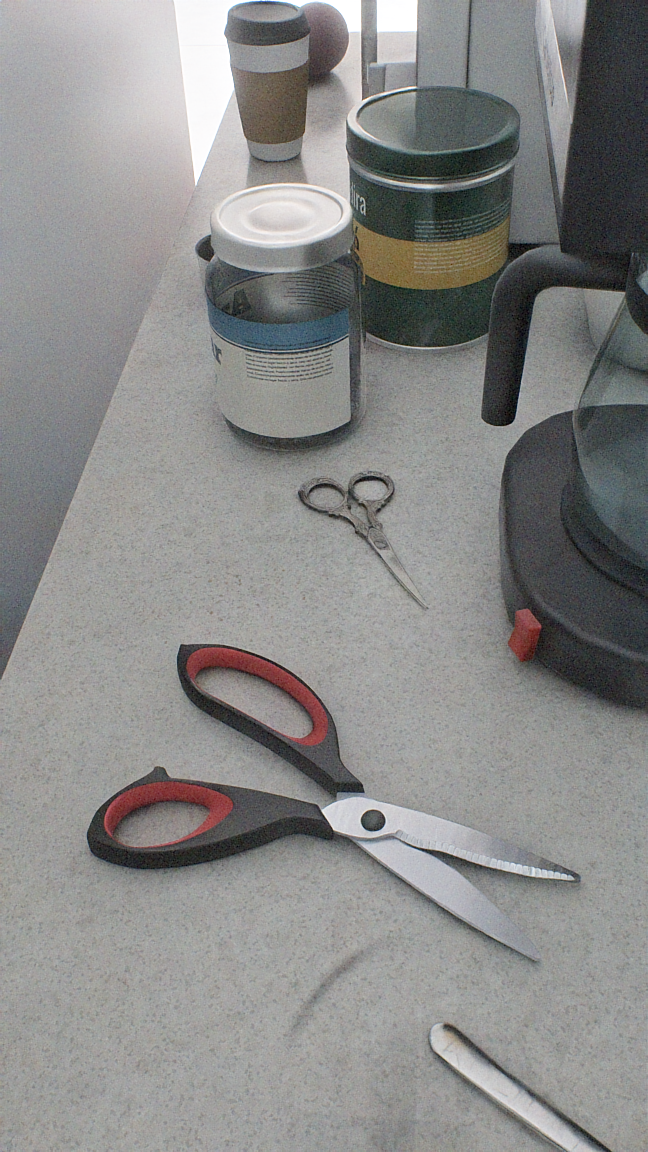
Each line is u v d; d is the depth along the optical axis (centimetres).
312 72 104.7
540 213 77.0
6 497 66.5
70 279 76.7
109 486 62.3
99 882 44.1
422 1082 38.1
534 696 50.3
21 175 67.2
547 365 69.8
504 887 43.4
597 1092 37.7
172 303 76.8
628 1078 38.0
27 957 41.9
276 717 49.9
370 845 44.2
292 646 53.0
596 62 31.3
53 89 72.3
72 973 41.4
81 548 58.6
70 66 75.4
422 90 69.6
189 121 336.1
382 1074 38.3
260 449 64.4
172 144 104.4
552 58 39.5
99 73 81.8
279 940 42.1
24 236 68.0
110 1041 39.5
